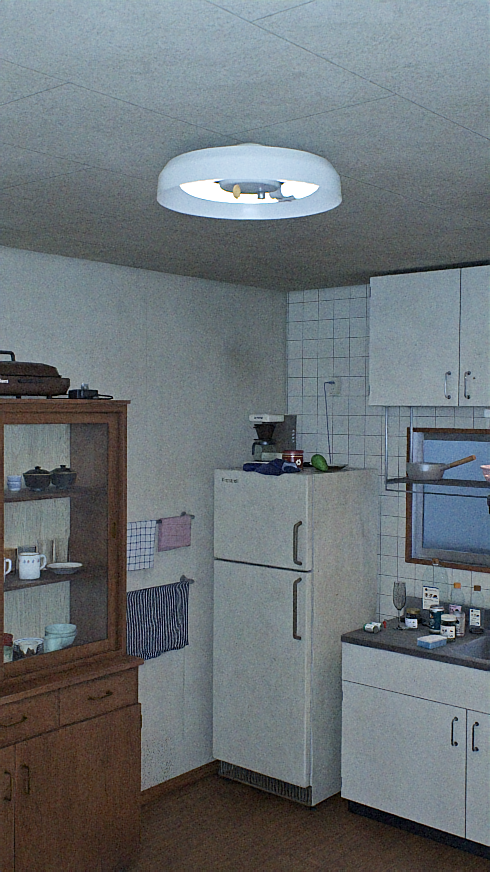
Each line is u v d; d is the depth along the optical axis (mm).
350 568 4483
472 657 3871
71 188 2715
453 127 2101
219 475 4540
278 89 1856
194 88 1854
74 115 2033
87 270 4045
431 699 3962
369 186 2662
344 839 4040
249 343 4881
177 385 4483
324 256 3901
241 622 4469
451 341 4081
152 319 4347
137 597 4192
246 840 4023
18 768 3302
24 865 3334
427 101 1924
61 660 3583
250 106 1962
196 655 4635
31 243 3645
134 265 4191
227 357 4752
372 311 4336
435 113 2002
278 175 2061
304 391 5045
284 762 4318
